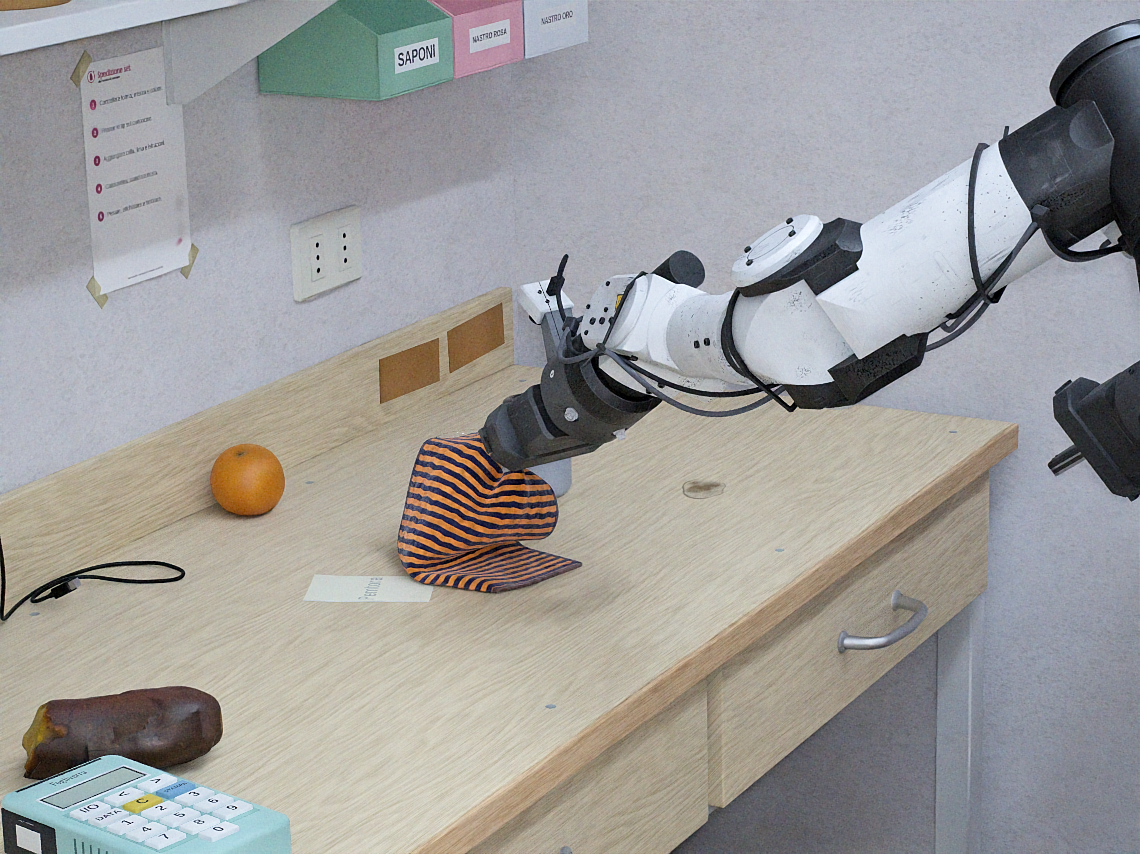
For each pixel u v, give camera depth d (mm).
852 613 2669
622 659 2337
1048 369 2998
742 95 3090
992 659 3113
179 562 2606
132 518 2661
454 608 2467
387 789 2089
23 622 2458
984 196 1988
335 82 2740
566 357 2386
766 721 2520
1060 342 2984
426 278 3111
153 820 1924
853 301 2026
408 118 3042
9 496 2507
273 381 2866
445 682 2296
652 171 3166
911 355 2049
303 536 2671
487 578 2510
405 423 3038
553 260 3256
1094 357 2970
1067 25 2895
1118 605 3026
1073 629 3058
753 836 3319
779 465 2856
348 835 2011
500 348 3234
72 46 2537
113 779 1994
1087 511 3016
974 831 3094
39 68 2500
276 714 2237
